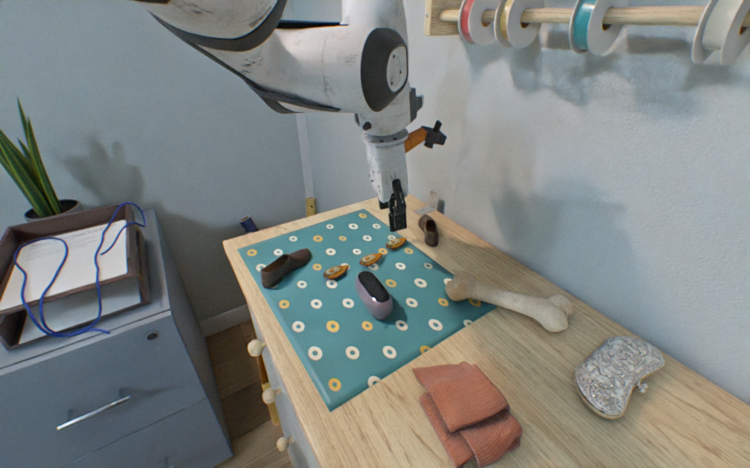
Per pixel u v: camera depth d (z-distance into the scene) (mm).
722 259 408
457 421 366
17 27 898
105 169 1133
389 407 407
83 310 791
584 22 379
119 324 773
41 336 728
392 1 409
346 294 571
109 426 844
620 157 470
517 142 600
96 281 743
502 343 487
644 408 407
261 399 1352
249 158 1374
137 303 812
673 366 456
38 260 815
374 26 378
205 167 1299
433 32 592
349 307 546
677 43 388
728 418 397
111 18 986
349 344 485
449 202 800
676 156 417
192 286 1480
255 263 642
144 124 1137
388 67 377
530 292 578
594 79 470
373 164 550
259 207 1489
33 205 957
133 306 808
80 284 743
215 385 1337
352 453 364
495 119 626
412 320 523
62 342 730
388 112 481
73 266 796
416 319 525
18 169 895
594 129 488
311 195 1605
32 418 735
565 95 508
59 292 722
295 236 722
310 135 1435
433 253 672
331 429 385
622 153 466
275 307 545
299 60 380
